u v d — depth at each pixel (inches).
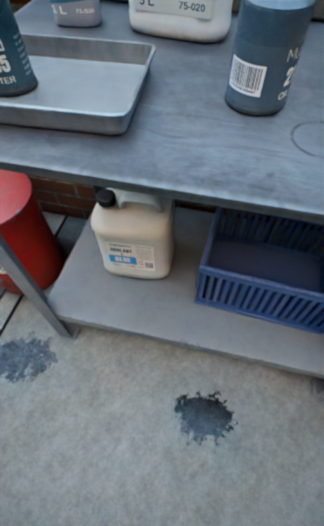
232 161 16.03
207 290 36.32
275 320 37.42
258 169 15.70
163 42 23.77
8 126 17.56
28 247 42.19
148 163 15.89
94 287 40.58
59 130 17.39
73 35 24.33
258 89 17.01
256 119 18.15
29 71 18.76
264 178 15.33
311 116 18.38
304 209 14.19
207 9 21.69
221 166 15.80
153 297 39.84
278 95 17.45
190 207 49.55
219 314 38.61
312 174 15.53
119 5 27.92
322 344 36.58
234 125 17.80
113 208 34.66
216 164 15.89
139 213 34.28
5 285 47.53
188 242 44.83
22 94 19.12
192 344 36.45
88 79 20.25
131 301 39.50
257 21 14.71
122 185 17.24
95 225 33.73
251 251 43.69
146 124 17.78
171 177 15.31
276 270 41.96
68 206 56.42
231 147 16.67
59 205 56.77
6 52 17.12
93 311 38.69
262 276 41.41
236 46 16.39
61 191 53.39
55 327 42.62
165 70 21.33
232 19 26.37
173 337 36.91
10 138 16.95
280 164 15.93
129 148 16.55
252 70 16.36
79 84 19.88
